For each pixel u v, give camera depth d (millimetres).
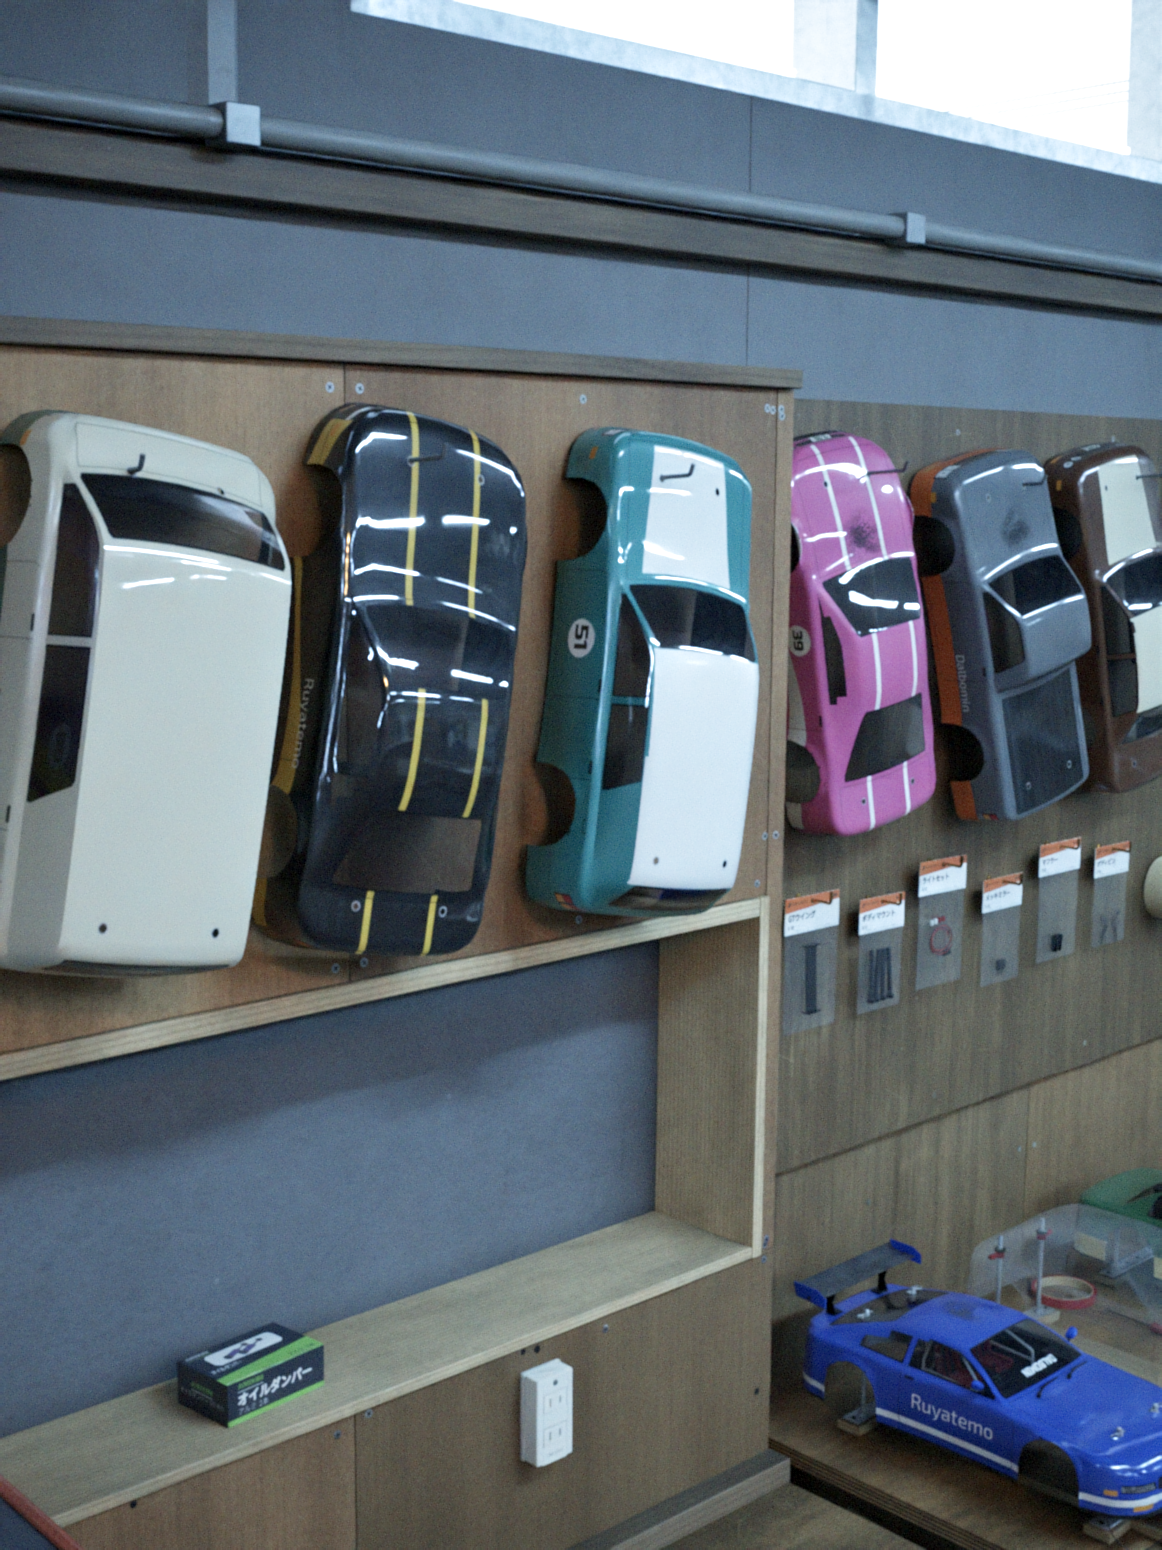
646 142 1985
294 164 1665
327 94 1715
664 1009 2126
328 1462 1700
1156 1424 2025
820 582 2118
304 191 1675
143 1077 1692
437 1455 1789
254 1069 1773
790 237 2106
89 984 1484
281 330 1710
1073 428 2546
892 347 2294
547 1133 2040
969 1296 2233
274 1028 1783
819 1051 2325
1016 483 2339
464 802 1569
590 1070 2073
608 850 1704
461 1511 1818
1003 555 2318
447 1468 1800
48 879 1302
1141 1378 2129
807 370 2195
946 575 2305
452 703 1547
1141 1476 1954
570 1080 2054
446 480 1583
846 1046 2360
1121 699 2514
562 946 1820
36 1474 1574
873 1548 1979
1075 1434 1996
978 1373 2074
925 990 2459
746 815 1985
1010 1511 2053
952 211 2344
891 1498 2086
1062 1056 2700
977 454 2351
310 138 1641
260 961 1591
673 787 1715
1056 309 2516
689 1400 2027
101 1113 1667
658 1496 2011
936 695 2405
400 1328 1858
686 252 2003
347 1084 1849
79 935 1302
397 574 1546
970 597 2295
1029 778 2378
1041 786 2395
